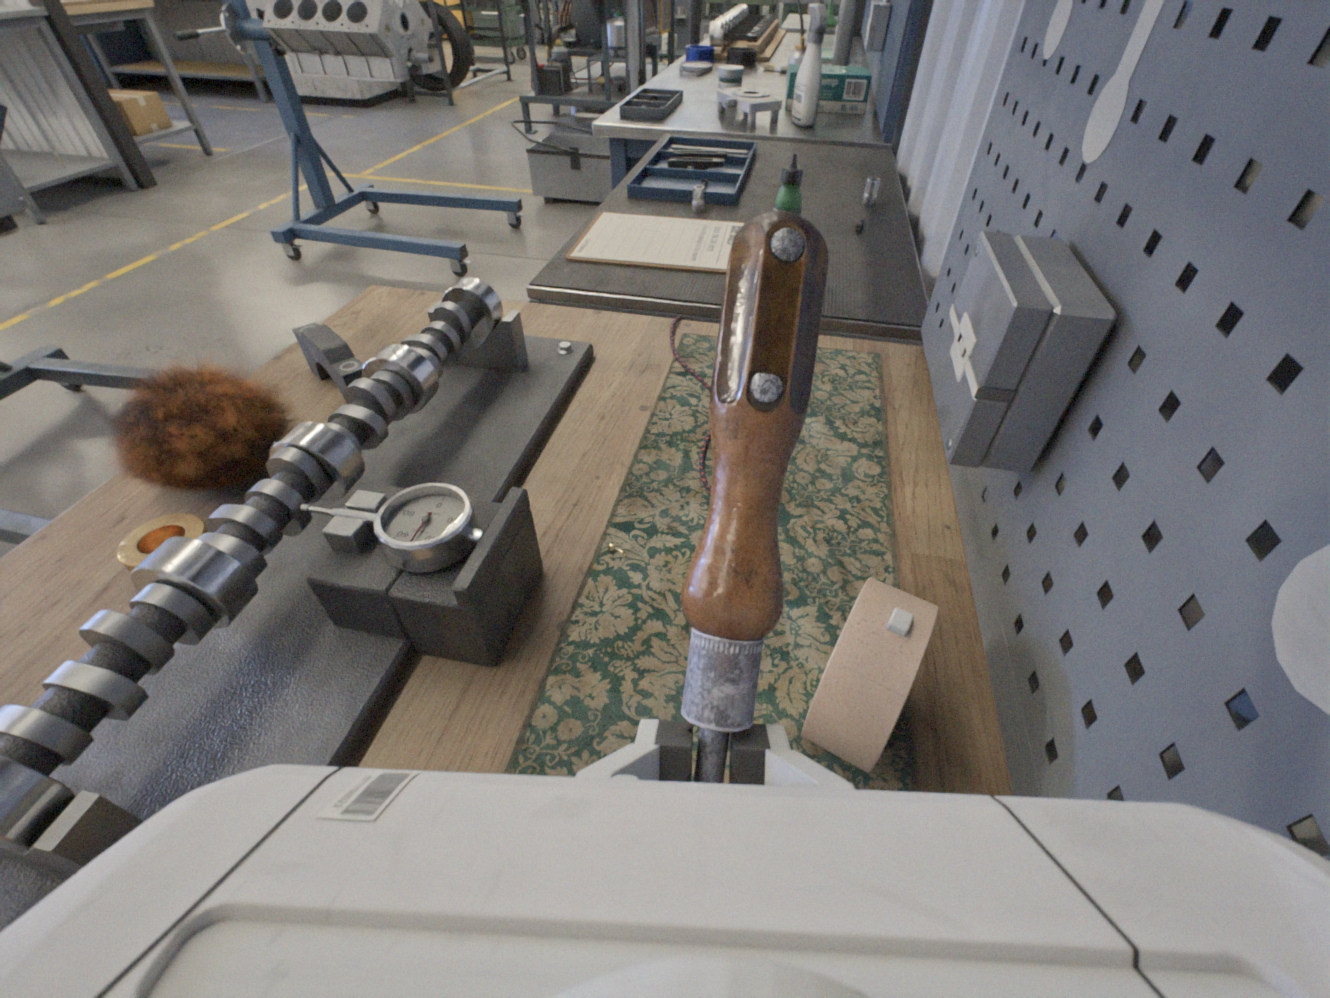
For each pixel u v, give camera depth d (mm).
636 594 444
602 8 4429
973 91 760
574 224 3528
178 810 105
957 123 908
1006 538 384
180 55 6193
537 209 3703
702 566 153
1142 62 305
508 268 3051
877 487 536
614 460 557
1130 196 298
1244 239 218
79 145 3704
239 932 83
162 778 327
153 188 3839
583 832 102
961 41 920
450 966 78
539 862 94
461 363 640
